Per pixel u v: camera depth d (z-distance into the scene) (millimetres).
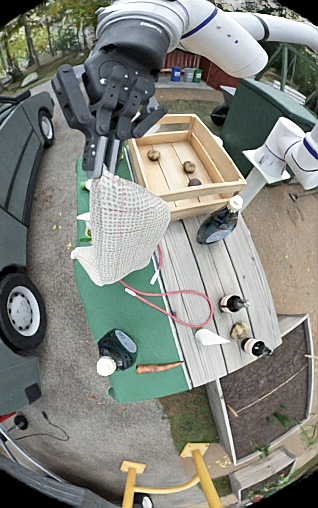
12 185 902
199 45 107
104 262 220
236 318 467
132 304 470
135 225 189
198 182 542
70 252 1303
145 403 936
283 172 668
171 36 68
